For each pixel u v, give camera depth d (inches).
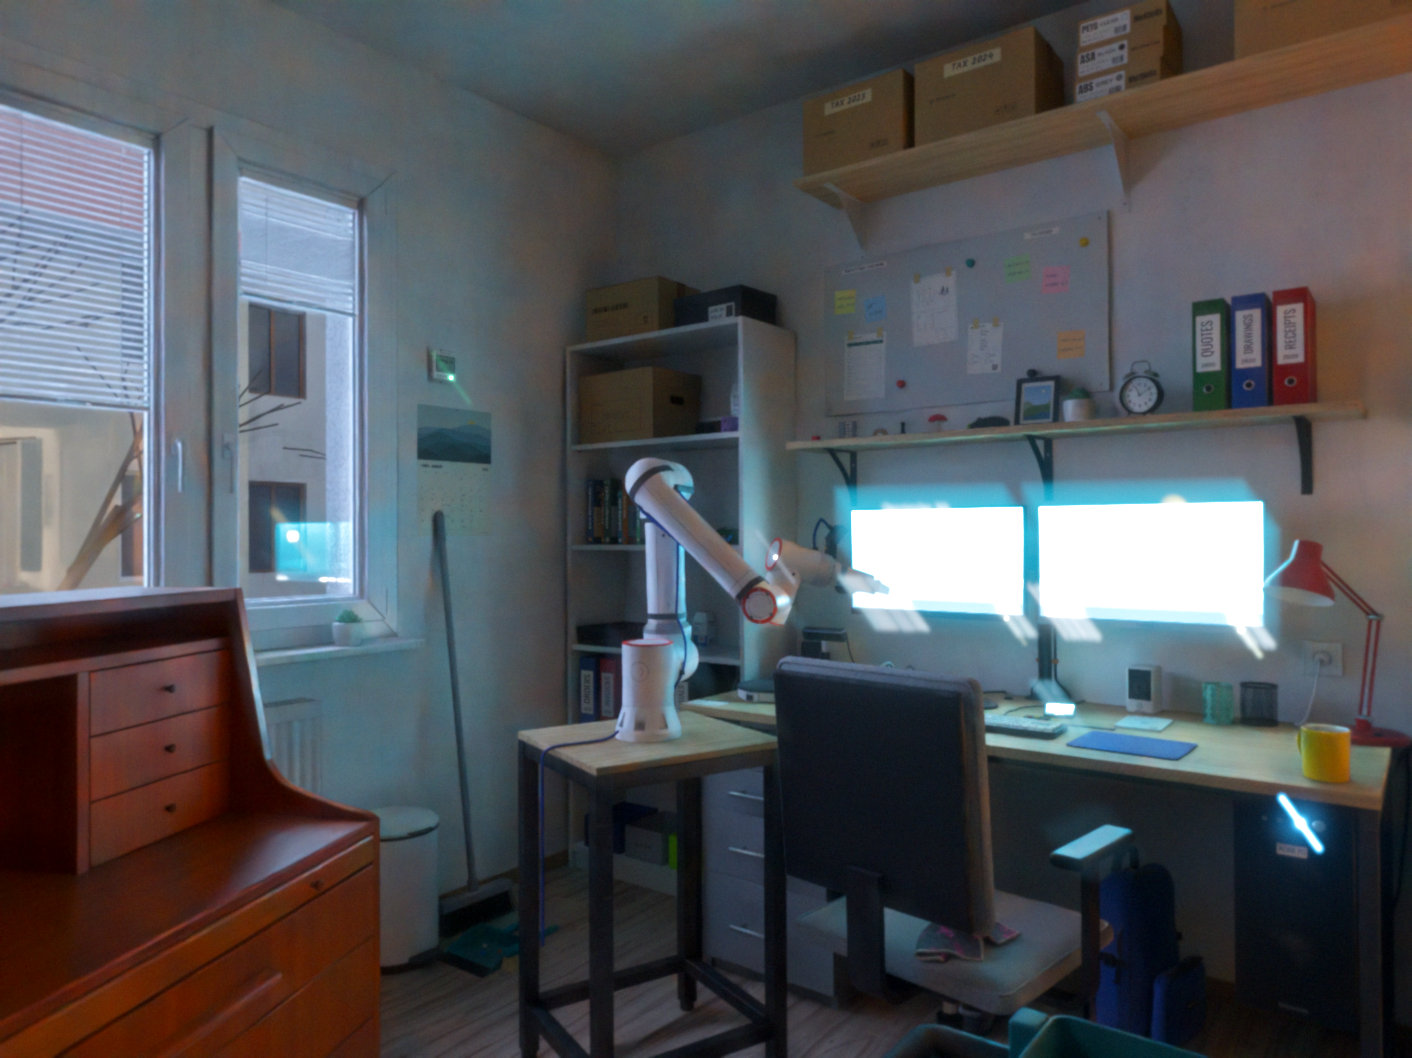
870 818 65.37
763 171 131.47
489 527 127.64
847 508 123.26
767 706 102.35
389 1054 87.60
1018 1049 24.12
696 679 124.84
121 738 51.53
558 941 111.76
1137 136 101.61
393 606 115.89
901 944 68.42
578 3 105.08
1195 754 79.20
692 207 139.04
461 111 124.79
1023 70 98.84
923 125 105.60
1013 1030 24.20
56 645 55.22
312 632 107.52
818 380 125.98
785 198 129.26
